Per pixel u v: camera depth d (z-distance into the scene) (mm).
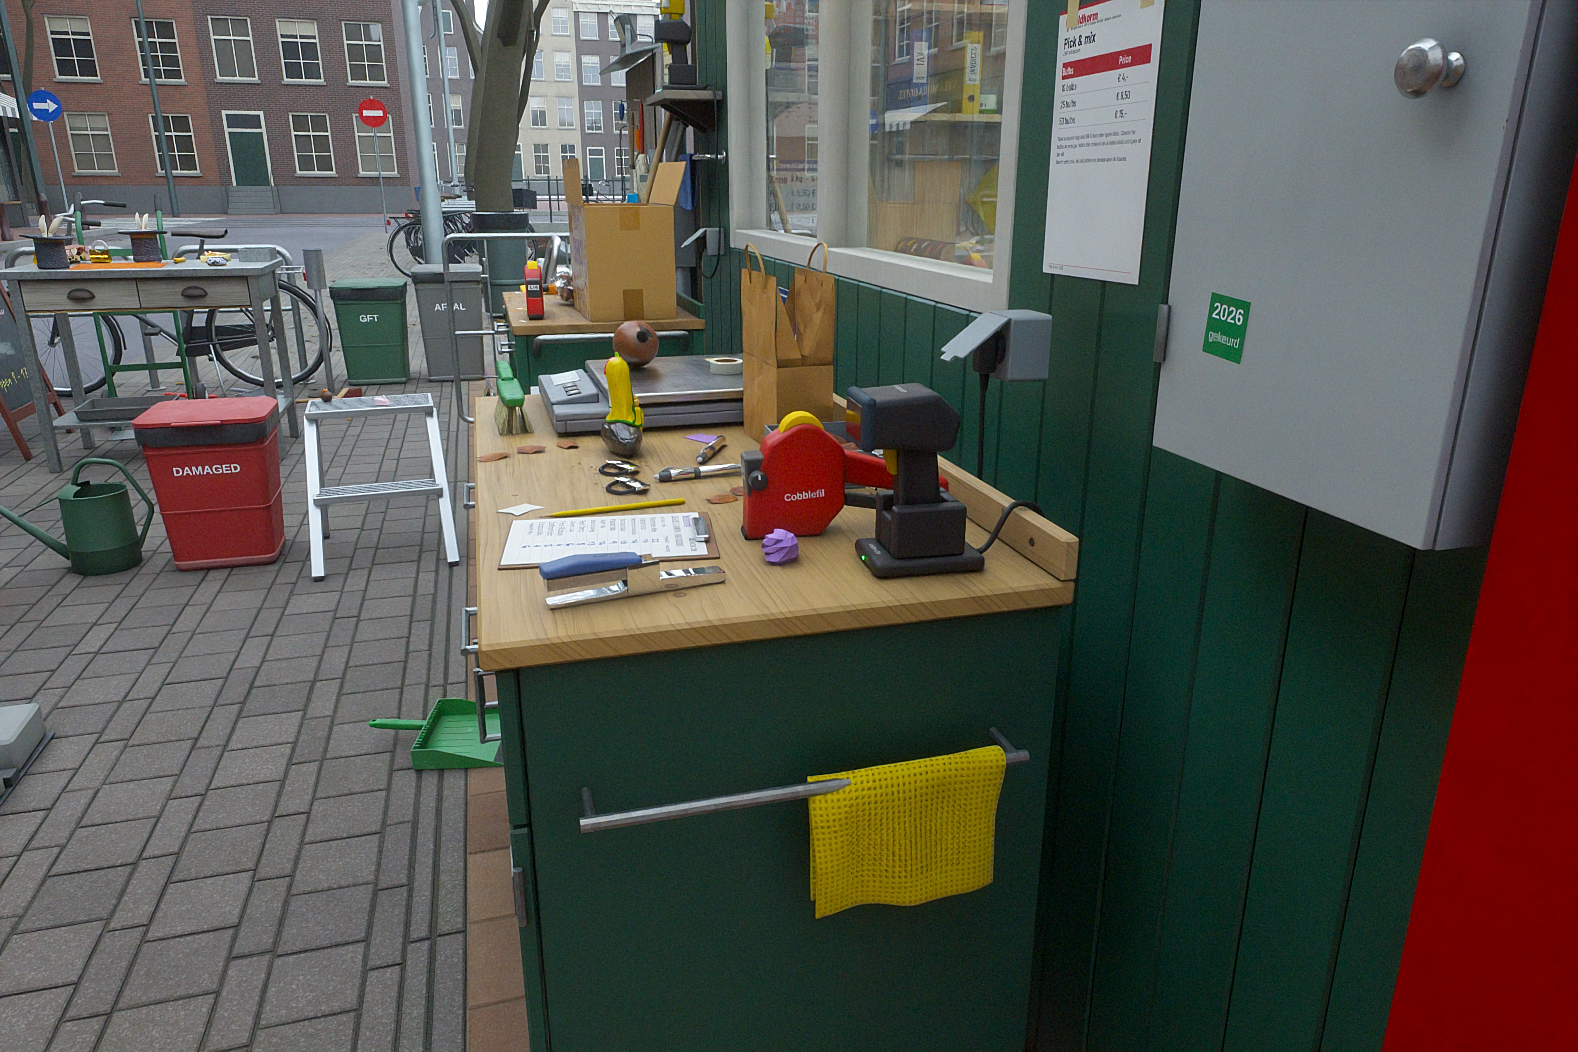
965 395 1607
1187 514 1113
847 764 1058
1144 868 1248
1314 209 779
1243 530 1031
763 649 994
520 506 1285
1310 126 776
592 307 2611
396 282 6542
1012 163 1408
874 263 1939
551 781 974
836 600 1005
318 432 3720
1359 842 930
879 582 1050
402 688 2738
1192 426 935
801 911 1097
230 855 2057
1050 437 1371
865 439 1014
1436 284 686
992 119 3276
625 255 2599
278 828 2142
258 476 3481
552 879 1005
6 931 1853
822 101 2130
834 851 995
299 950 1809
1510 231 655
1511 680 682
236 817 2178
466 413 5898
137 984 1732
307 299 6372
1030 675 1088
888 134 3422
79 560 3476
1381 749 889
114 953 1798
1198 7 1035
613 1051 1084
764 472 1148
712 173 3149
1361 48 727
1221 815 1101
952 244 3176
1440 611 822
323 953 1800
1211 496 1073
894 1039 1185
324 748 2448
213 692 2706
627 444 1490
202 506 3466
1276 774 1016
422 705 2640
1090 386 1270
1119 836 1295
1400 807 875
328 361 6296
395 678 2781
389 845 2088
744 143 2893
